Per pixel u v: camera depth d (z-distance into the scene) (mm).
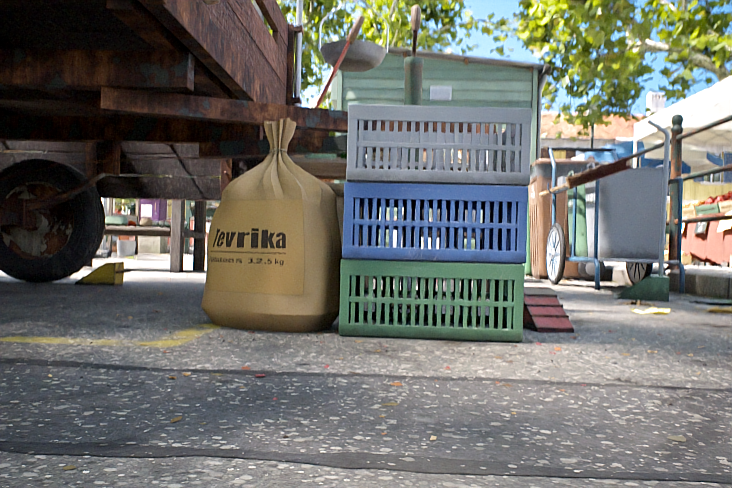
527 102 7399
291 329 1388
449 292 1329
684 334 1560
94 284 2716
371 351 1160
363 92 7491
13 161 3056
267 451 577
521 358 1131
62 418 664
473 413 734
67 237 2785
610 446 622
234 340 1247
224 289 1427
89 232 2710
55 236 2794
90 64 1674
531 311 1567
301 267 1367
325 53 2684
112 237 9759
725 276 3069
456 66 7437
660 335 1525
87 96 2340
